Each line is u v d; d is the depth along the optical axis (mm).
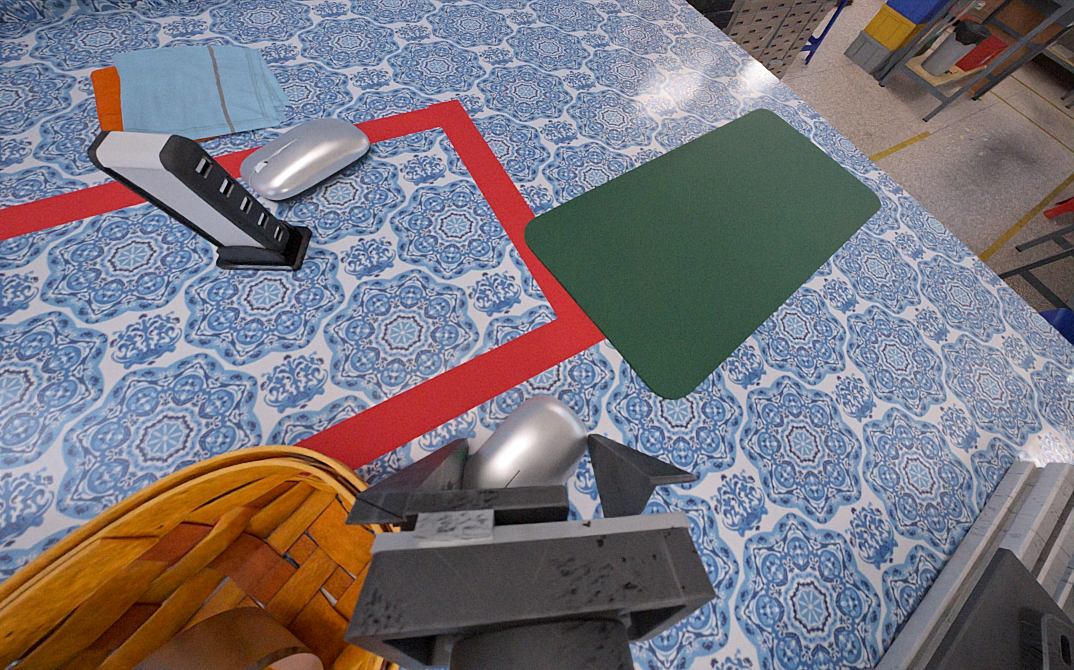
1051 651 154
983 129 2436
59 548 107
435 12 372
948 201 1957
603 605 72
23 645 106
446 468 133
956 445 245
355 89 301
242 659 109
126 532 115
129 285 202
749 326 254
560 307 241
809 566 196
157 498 116
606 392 221
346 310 217
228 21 316
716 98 384
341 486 126
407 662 92
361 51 325
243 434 180
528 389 214
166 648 110
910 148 2138
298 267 221
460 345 219
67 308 191
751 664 172
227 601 150
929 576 204
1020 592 173
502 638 70
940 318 297
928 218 356
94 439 168
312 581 158
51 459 162
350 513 86
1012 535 199
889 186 368
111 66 260
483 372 214
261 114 267
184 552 139
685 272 266
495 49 358
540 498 90
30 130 235
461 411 203
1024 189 2171
